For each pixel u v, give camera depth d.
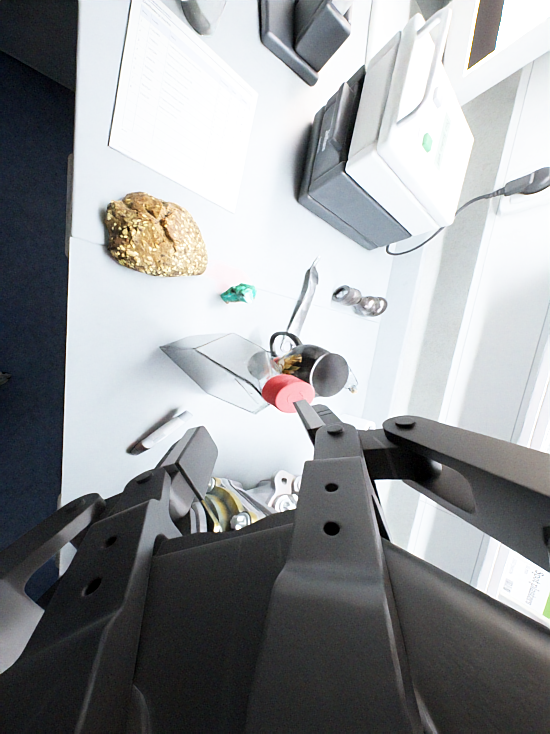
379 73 0.293
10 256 0.817
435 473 0.064
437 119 0.320
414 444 0.057
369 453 0.066
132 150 0.261
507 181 0.402
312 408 0.098
